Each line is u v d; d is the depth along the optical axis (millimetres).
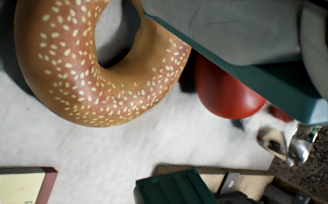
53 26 116
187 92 250
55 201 190
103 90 144
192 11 53
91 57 133
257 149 416
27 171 163
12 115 151
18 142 158
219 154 336
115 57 184
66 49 121
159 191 105
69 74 127
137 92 162
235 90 206
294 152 335
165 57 170
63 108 137
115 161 217
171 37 167
